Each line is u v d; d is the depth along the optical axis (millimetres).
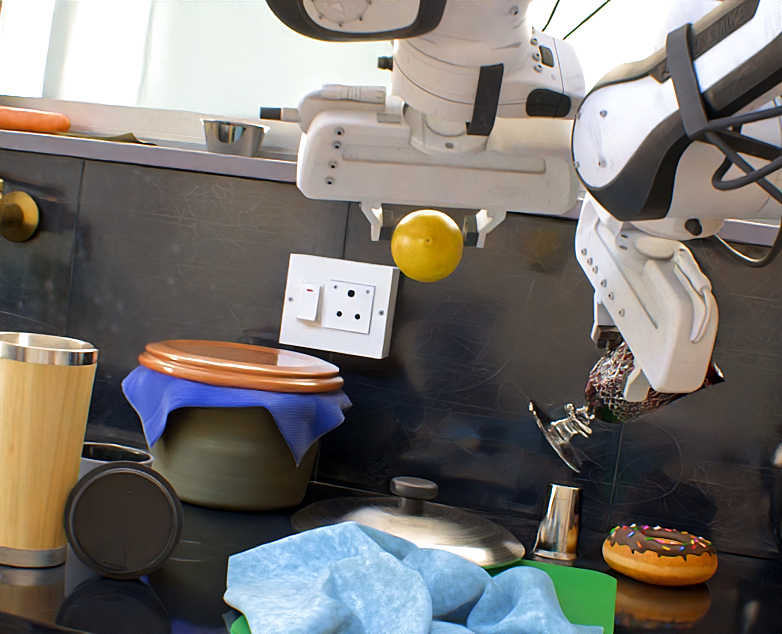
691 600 1129
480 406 1385
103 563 968
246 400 1193
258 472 1232
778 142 831
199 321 1452
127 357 1474
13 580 930
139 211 1463
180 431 1232
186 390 1204
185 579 1001
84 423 986
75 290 1485
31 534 963
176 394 1206
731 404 1325
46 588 924
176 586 979
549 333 1365
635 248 1016
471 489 1391
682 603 1115
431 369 1395
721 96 741
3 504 958
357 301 1376
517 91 877
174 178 1452
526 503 1378
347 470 1421
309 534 1050
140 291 1467
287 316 1396
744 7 722
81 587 940
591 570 1179
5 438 952
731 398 1325
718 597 1149
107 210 1472
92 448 1159
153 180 1458
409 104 891
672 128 778
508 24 840
